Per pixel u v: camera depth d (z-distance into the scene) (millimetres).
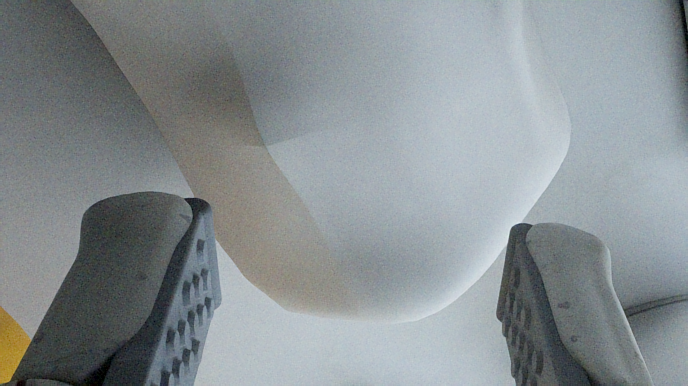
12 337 125
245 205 128
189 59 109
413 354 239
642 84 242
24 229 157
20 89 145
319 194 122
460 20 116
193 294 89
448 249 135
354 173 121
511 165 135
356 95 113
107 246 87
